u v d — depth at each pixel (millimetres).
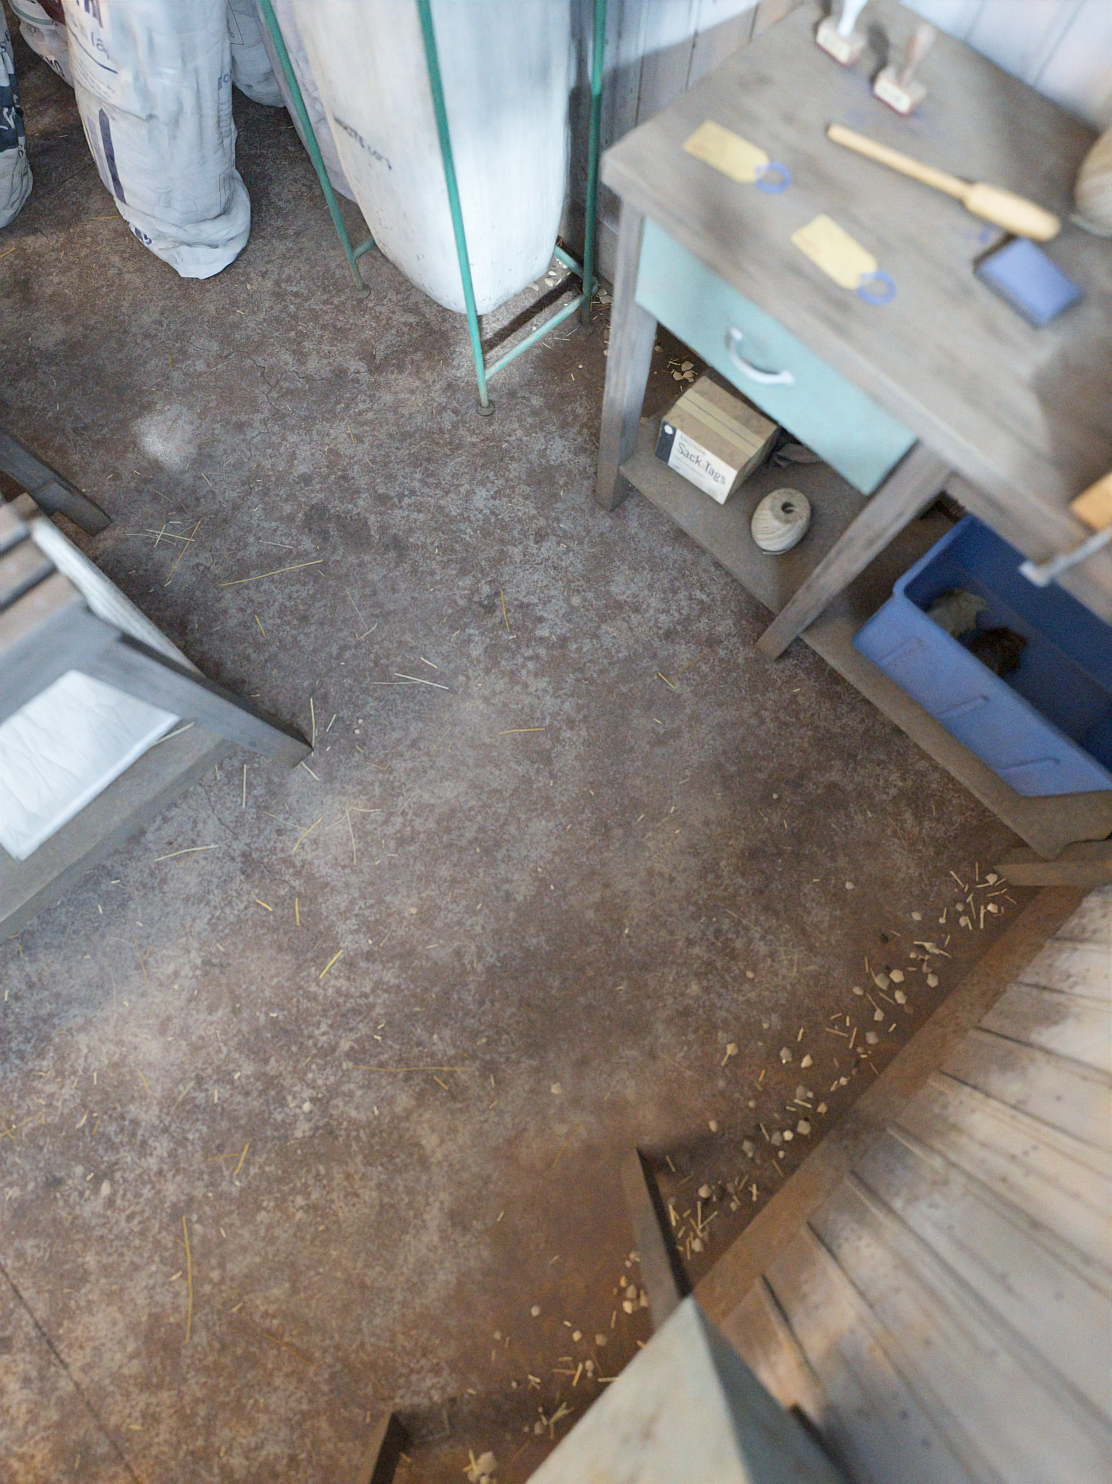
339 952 1402
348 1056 1356
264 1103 1338
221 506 1646
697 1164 1307
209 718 1104
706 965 1391
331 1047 1360
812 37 903
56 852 1255
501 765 1492
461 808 1470
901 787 1474
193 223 1695
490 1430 1212
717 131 866
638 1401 731
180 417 1705
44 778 1281
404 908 1422
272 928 1415
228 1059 1357
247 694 1534
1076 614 1272
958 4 904
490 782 1483
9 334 1766
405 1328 1249
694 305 940
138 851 1454
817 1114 1326
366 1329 1249
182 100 1447
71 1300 1264
